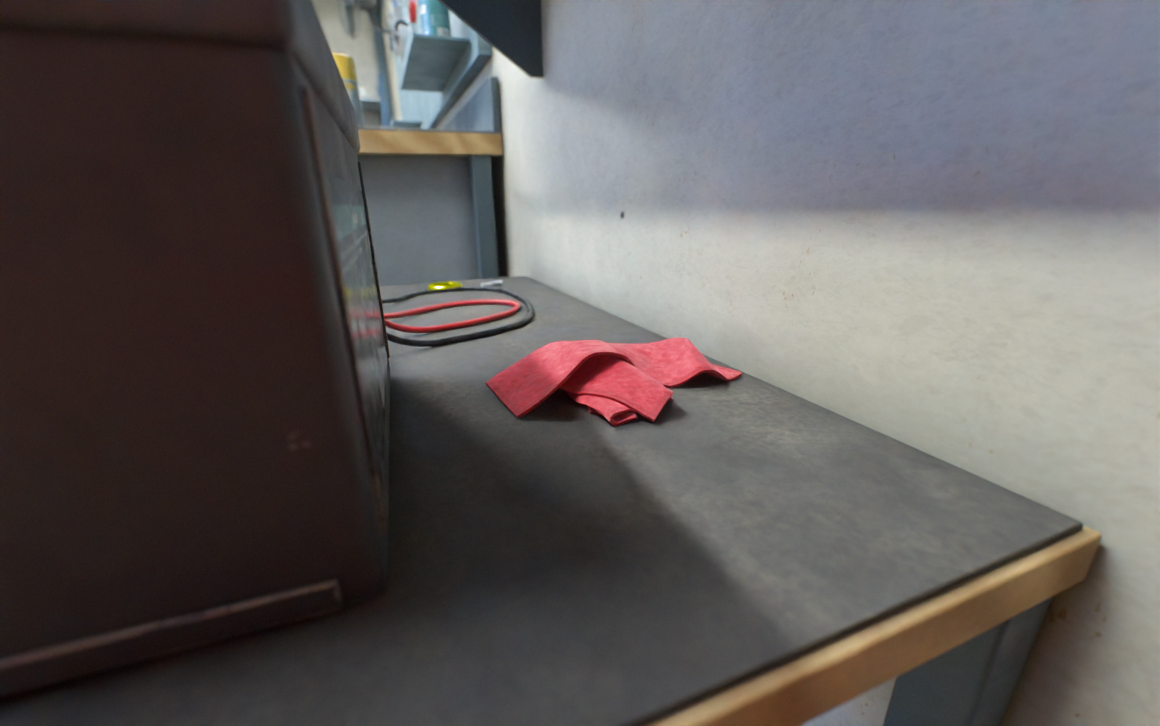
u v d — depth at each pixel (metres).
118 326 0.119
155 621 0.144
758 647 0.149
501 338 0.502
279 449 0.141
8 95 0.101
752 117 0.357
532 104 0.801
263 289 0.127
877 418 0.296
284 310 0.130
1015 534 0.197
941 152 0.243
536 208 0.857
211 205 0.118
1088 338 0.201
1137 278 0.186
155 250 0.117
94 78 0.104
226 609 0.148
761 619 0.159
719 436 0.283
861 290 0.294
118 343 0.120
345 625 0.160
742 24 0.353
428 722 0.130
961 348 0.247
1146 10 0.175
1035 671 0.236
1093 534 0.202
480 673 0.143
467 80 1.168
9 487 0.122
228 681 0.142
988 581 0.178
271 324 0.130
